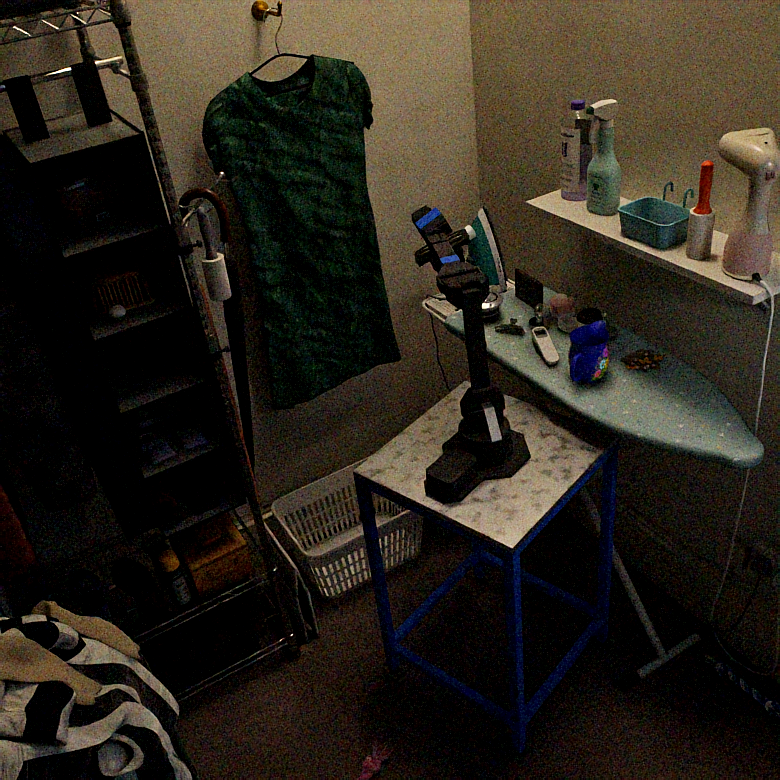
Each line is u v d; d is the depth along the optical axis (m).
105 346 2.115
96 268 1.897
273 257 2.329
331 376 2.595
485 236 2.450
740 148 1.589
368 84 2.318
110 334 1.795
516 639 1.906
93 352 1.665
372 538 2.125
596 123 1.910
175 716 1.562
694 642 2.385
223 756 2.285
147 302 1.892
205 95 2.104
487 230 2.446
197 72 2.069
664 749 2.149
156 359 2.045
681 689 2.287
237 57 2.103
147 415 2.185
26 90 1.627
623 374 2.073
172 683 2.509
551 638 2.480
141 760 1.283
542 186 2.386
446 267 1.883
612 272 2.260
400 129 2.433
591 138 1.924
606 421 1.928
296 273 2.386
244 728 2.350
